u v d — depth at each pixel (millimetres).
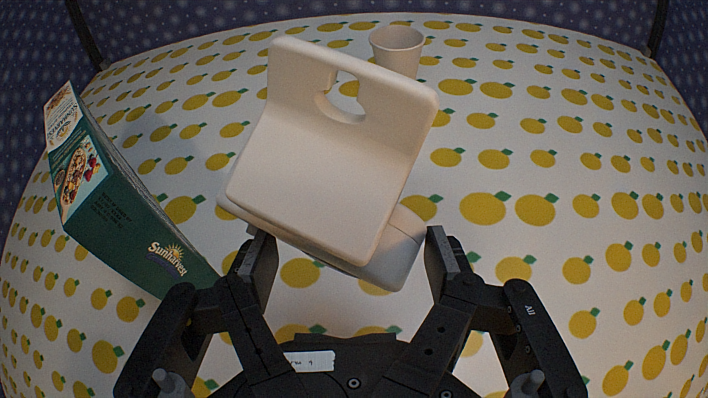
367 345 89
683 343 201
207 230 375
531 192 363
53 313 310
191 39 708
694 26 290
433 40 572
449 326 87
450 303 102
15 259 371
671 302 243
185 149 463
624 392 204
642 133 404
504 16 624
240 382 76
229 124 482
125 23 640
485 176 383
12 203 436
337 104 481
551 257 314
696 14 247
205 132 479
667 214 313
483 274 314
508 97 464
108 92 635
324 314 308
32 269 356
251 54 604
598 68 513
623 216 326
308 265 340
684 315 223
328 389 76
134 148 485
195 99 537
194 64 620
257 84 536
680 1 305
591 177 366
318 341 92
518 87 478
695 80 380
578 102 452
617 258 297
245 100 513
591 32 593
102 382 260
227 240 365
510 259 320
